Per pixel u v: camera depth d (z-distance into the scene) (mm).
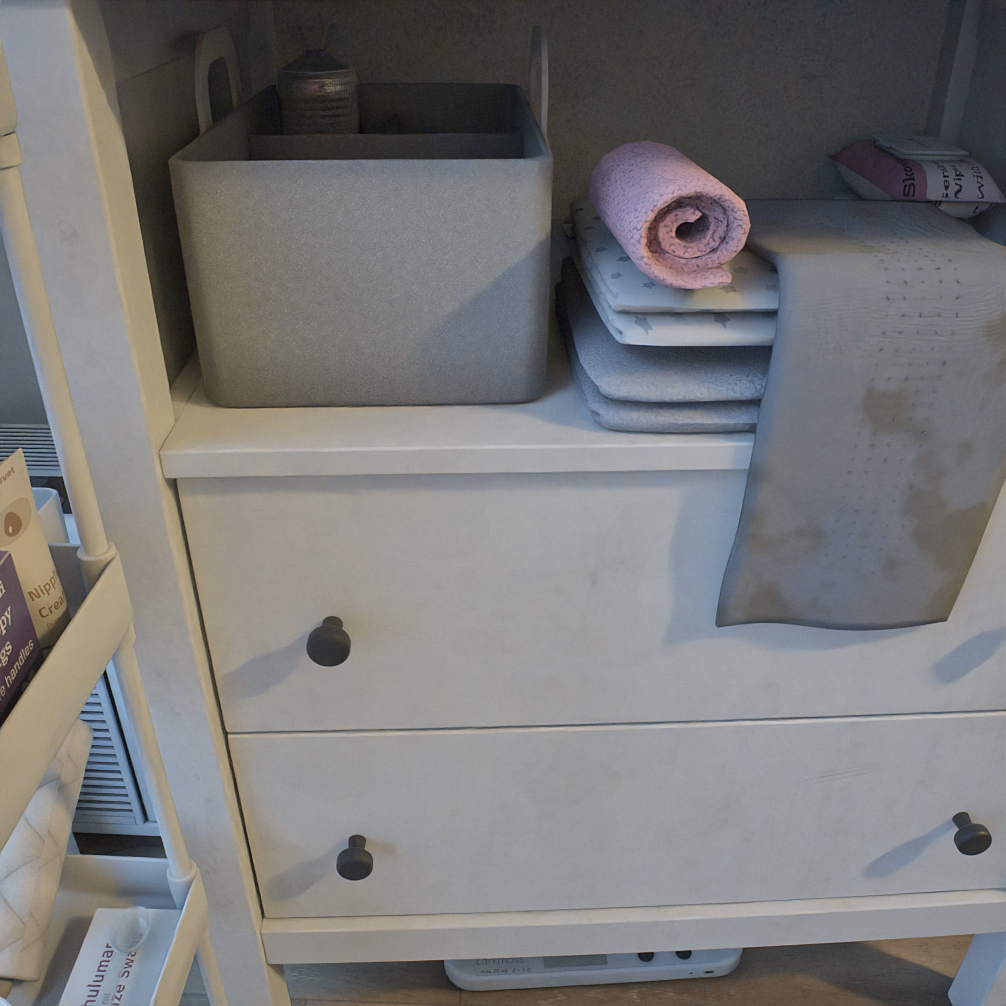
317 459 526
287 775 666
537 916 758
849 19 876
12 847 586
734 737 666
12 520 436
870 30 882
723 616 592
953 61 870
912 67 900
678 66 893
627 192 496
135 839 1065
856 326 498
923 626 622
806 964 938
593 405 542
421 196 505
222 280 523
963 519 557
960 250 536
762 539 562
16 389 1140
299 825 694
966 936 963
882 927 777
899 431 529
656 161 510
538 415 562
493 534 569
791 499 548
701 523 572
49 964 601
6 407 1153
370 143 678
